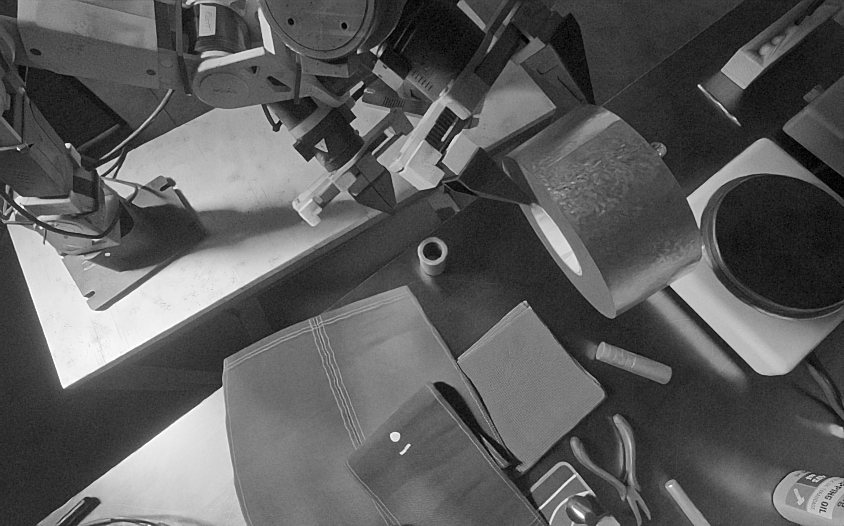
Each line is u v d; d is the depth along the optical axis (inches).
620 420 20.64
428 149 10.16
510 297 23.15
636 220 9.55
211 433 21.41
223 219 23.89
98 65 11.84
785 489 19.50
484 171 10.60
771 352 19.80
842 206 21.09
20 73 11.68
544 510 19.93
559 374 21.61
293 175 24.62
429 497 19.67
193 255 23.28
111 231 20.59
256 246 23.35
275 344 22.47
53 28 10.71
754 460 20.47
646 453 20.67
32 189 15.91
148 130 68.98
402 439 19.99
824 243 20.53
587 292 13.07
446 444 20.12
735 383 21.54
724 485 20.18
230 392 21.83
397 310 22.94
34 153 14.68
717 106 26.48
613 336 22.39
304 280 47.56
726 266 20.36
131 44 11.62
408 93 25.11
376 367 21.91
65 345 21.95
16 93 14.08
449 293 23.29
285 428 21.13
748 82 26.27
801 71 27.12
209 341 58.43
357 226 24.37
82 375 21.47
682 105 26.56
